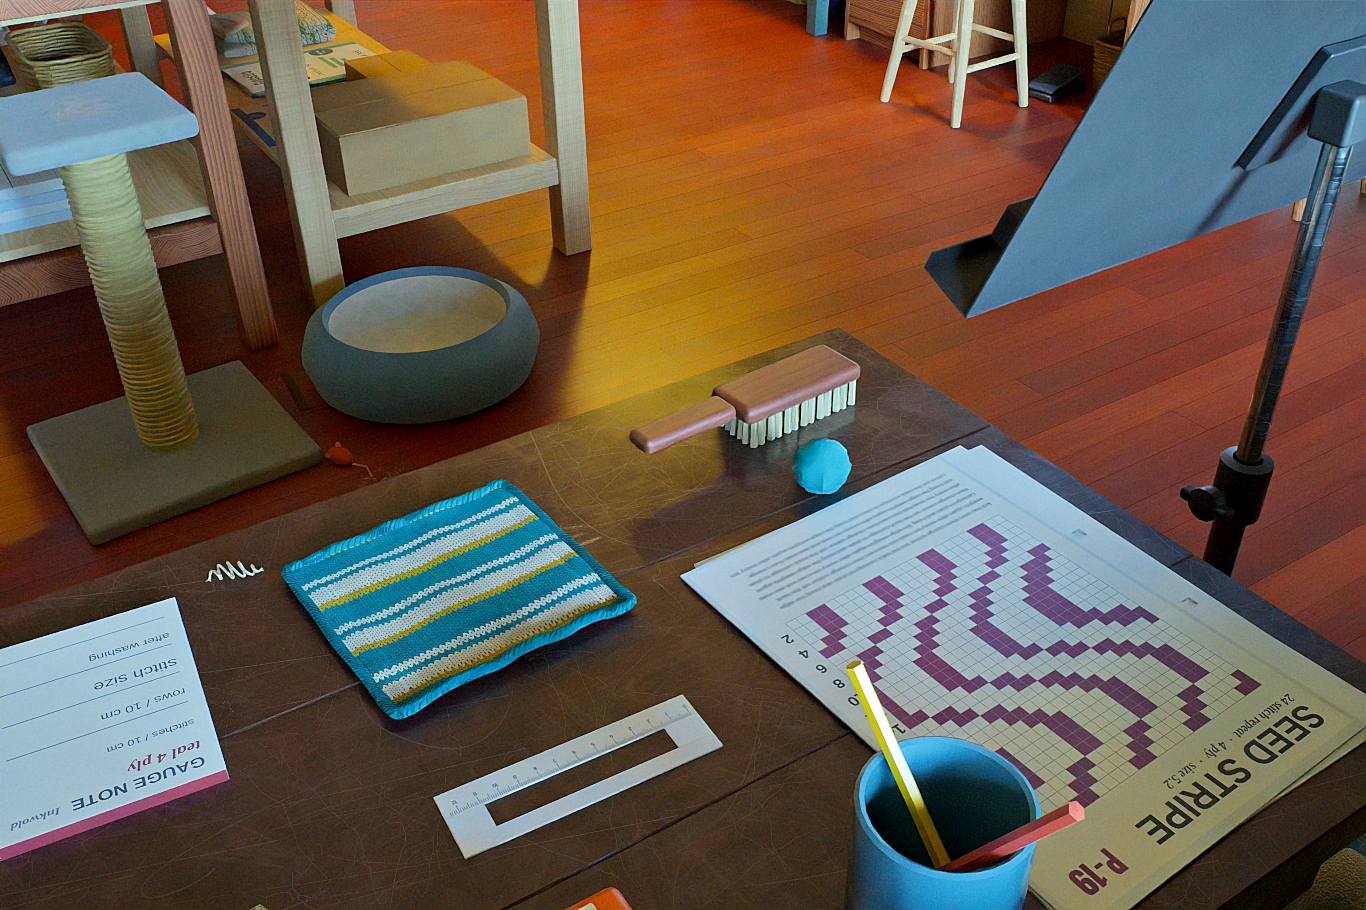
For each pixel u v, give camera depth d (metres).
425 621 0.728
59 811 0.616
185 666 0.697
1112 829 0.604
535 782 0.636
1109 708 0.668
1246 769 0.633
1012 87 3.670
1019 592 0.745
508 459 0.871
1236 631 0.715
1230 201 0.952
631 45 4.052
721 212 2.976
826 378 0.891
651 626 0.730
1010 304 2.582
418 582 0.757
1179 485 2.063
